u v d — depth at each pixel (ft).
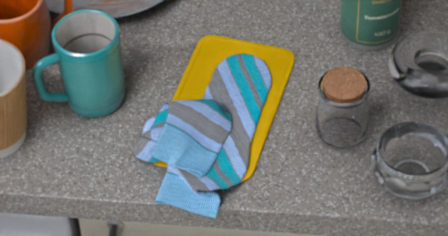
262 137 4.661
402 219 4.389
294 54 4.961
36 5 4.770
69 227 4.812
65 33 4.670
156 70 4.927
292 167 4.567
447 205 4.424
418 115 4.718
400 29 5.037
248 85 4.822
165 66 4.940
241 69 4.890
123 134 4.704
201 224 4.535
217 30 5.069
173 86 4.865
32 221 4.789
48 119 4.769
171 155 4.517
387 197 4.458
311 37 5.023
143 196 4.499
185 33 5.063
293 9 5.138
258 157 4.598
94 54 4.497
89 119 4.762
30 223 4.801
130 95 4.840
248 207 4.449
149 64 4.951
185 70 4.911
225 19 5.111
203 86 4.849
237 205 4.456
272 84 4.844
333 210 4.426
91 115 4.743
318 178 4.528
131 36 5.062
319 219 4.433
